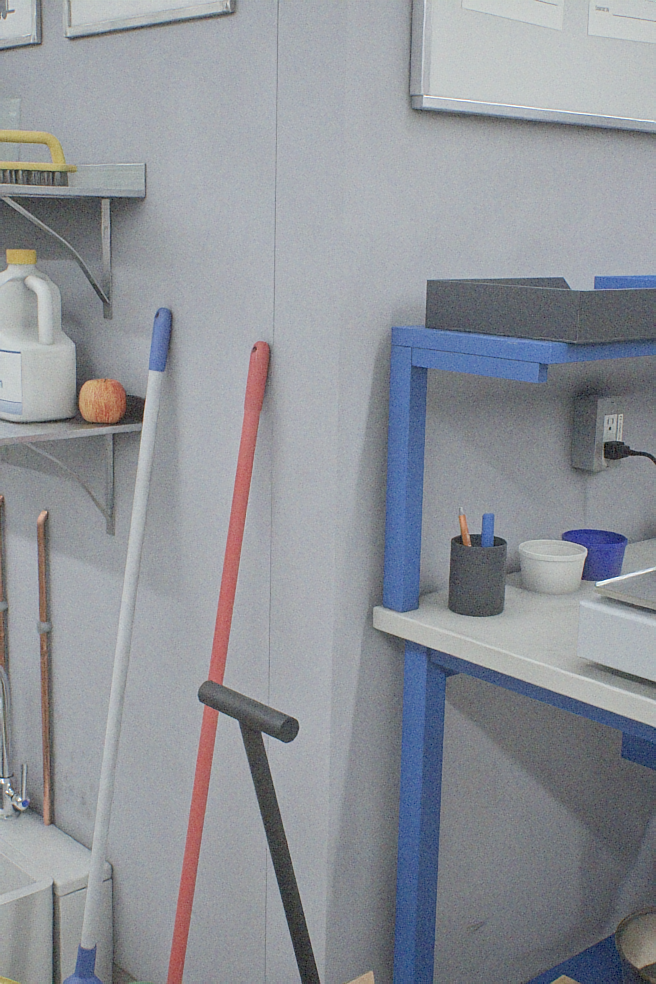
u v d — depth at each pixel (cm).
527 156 195.5
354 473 182.6
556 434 211.4
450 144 184.3
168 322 203.9
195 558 208.0
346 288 175.8
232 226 190.8
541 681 165.5
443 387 191.7
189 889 194.4
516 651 169.6
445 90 179.1
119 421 212.8
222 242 193.0
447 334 171.8
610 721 164.1
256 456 193.1
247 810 205.6
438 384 190.9
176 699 217.0
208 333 198.3
